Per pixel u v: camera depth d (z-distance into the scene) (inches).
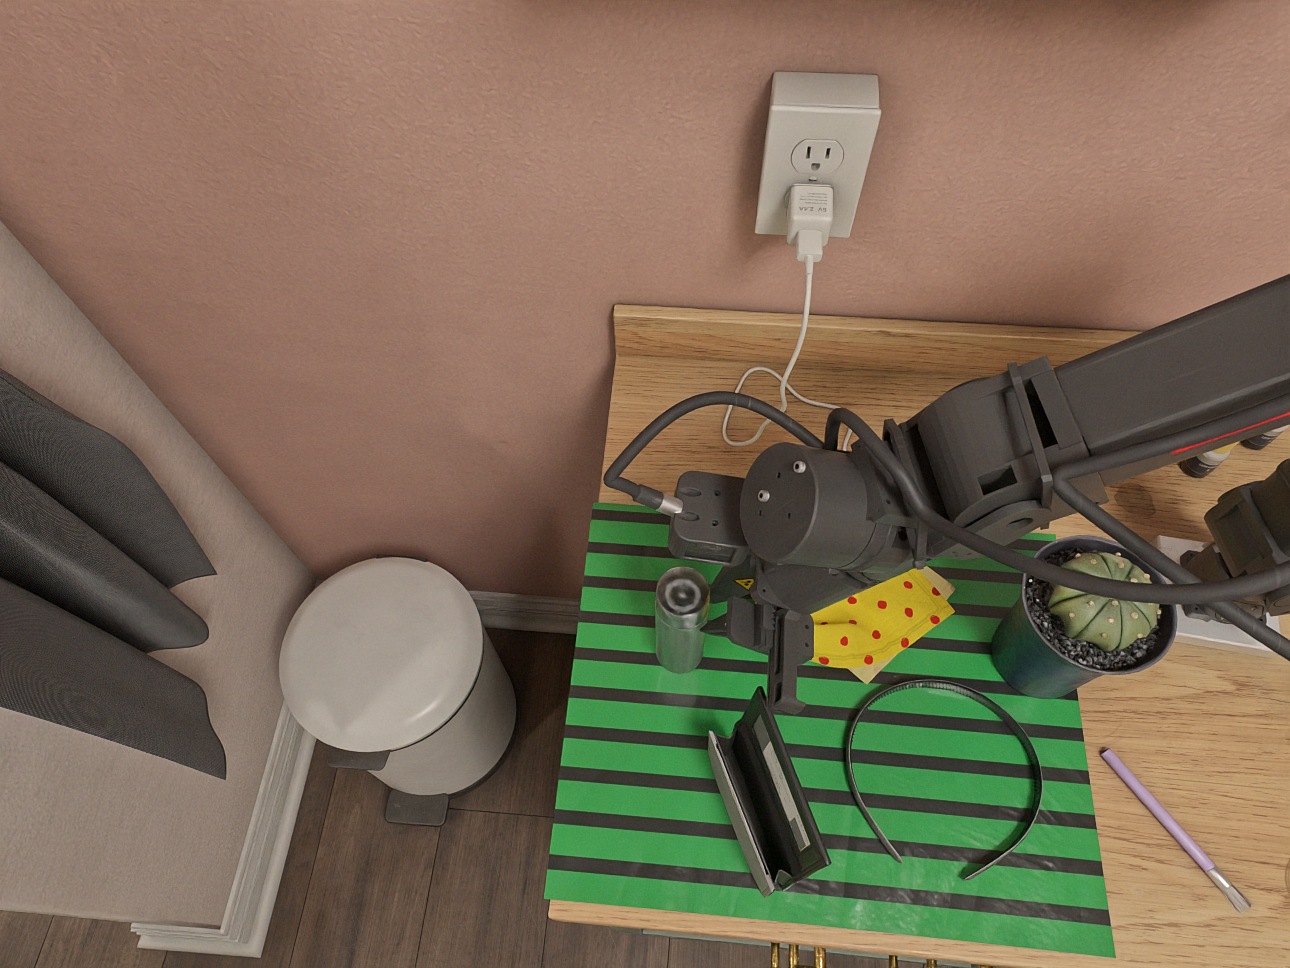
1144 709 28.42
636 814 27.23
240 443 45.20
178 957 54.33
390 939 54.46
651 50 24.10
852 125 23.84
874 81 24.00
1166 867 26.39
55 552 30.88
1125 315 31.53
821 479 18.03
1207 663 29.05
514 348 36.21
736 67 24.33
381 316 35.16
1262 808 27.08
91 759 39.25
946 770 27.64
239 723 51.92
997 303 31.51
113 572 33.68
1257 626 15.60
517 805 57.72
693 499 21.09
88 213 31.61
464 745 50.92
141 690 34.53
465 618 47.60
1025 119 25.01
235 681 51.09
